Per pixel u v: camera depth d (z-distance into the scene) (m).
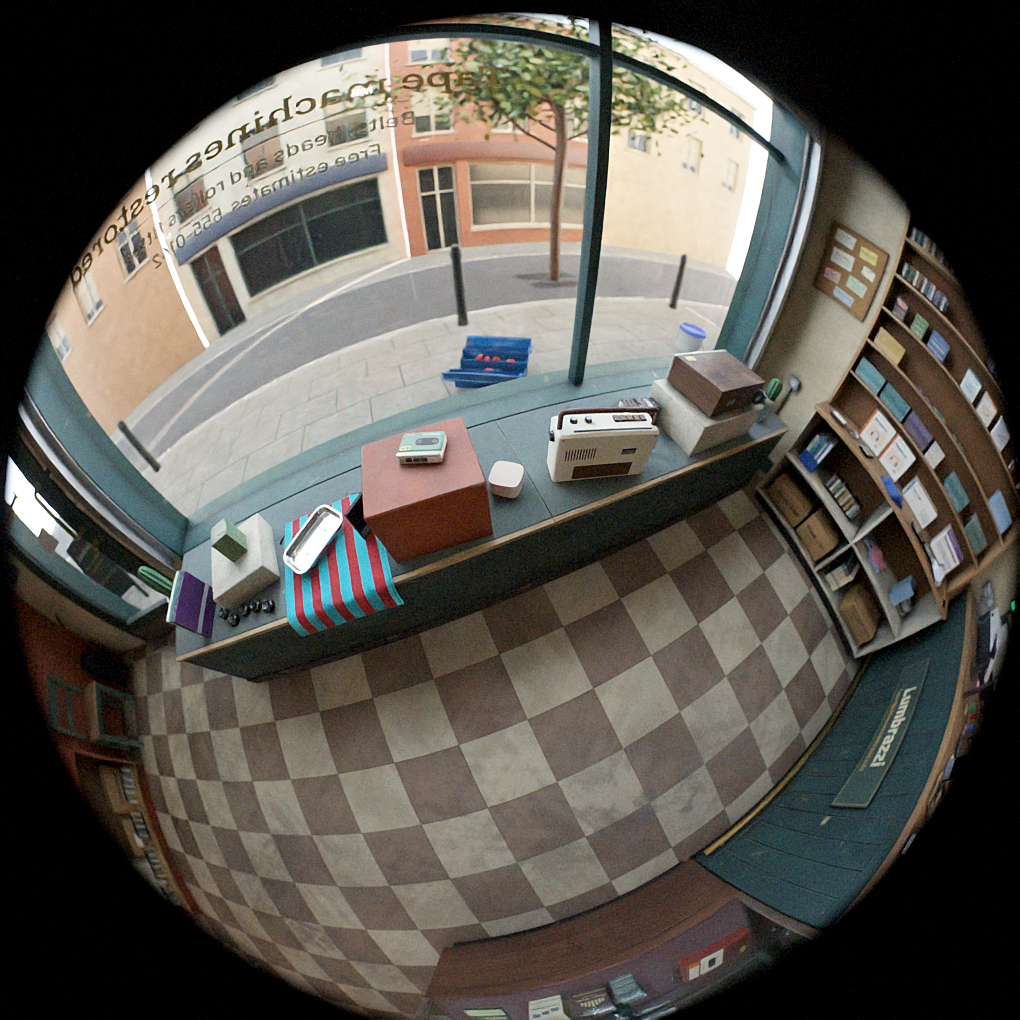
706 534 1.523
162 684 0.957
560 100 1.000
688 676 1.149
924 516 0.567
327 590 0.814
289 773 0.887
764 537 1.501
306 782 0.879
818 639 1.139
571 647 1.253
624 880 0.660
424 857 0.751
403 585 0.894
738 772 0.868
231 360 3.417
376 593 0.825
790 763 0.818
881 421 0.732
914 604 0.662
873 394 0.709
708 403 0.929
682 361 0.947
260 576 0.767
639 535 1.427
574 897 0.633
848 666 1.007
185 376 3.763
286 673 1.119
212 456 2.030
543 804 0.904
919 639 0.533
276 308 4.952
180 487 1.857
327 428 2.045
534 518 0.937
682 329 2.486
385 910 0.544
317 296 4.690
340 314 3.580
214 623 0.731
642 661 1.204
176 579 0.619
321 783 0.890
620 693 1.138
